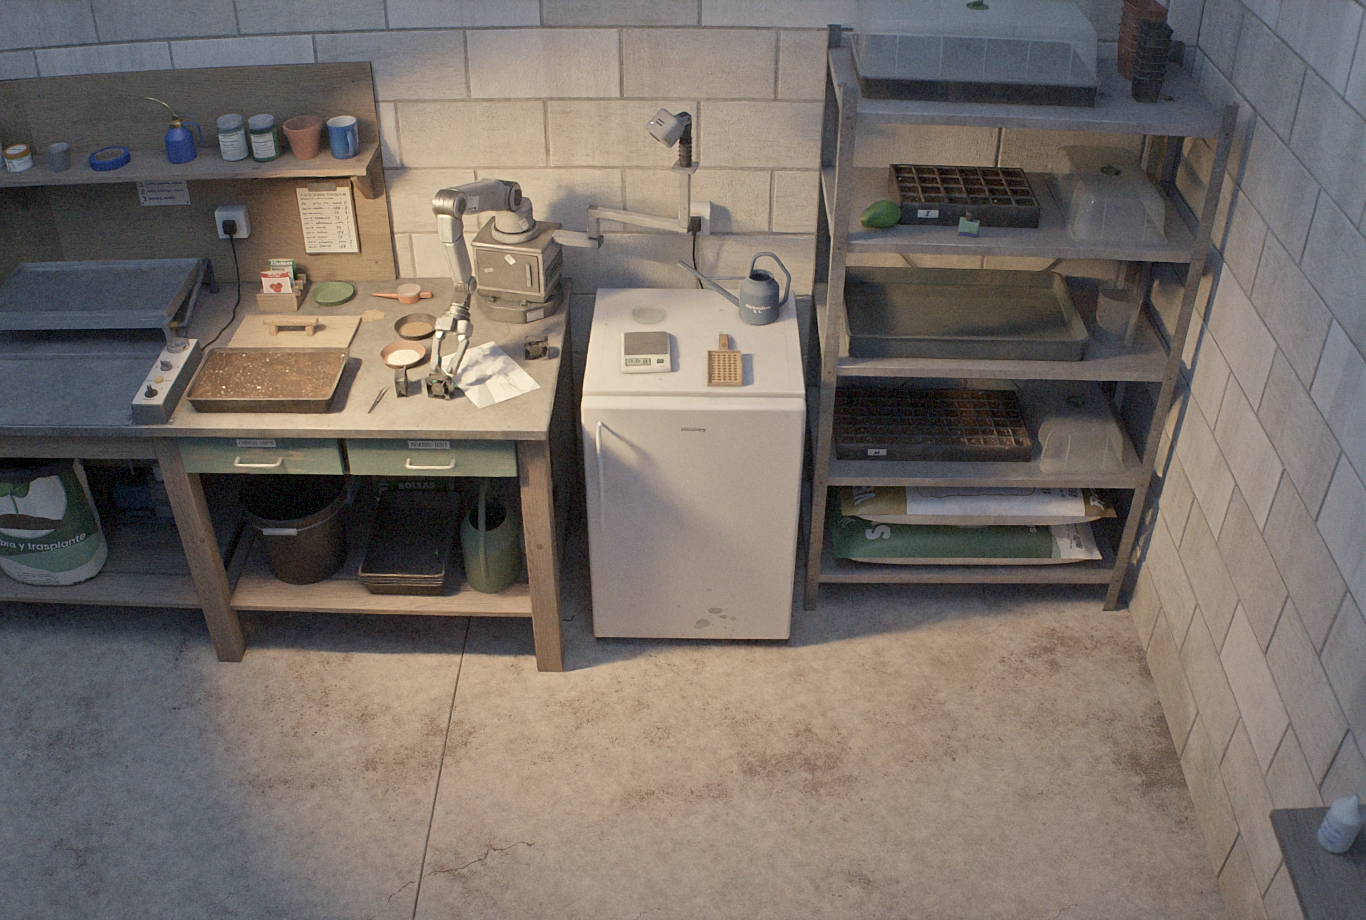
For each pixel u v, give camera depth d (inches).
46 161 136.85
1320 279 103.94
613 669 146.83
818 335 152.09
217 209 141.47
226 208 141.61
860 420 147.74
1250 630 118.00
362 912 120.85
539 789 133.23
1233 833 119.28
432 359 129.27
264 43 131.88
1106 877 123.69
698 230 141.74
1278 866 108.92
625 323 141.20
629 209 143.40
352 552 149.81
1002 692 143.72
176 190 141.20
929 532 149.97
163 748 136.42
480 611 142.32
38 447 128.58
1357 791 95.30
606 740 138.56
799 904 122.11
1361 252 96.55
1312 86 104.01
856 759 136.39
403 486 155.86
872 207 126.29
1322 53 101.72
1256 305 117.46
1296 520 108.72
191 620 152.29
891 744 137.97
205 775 133.67
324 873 124.31
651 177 141.05
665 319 141.85
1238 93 120.34
